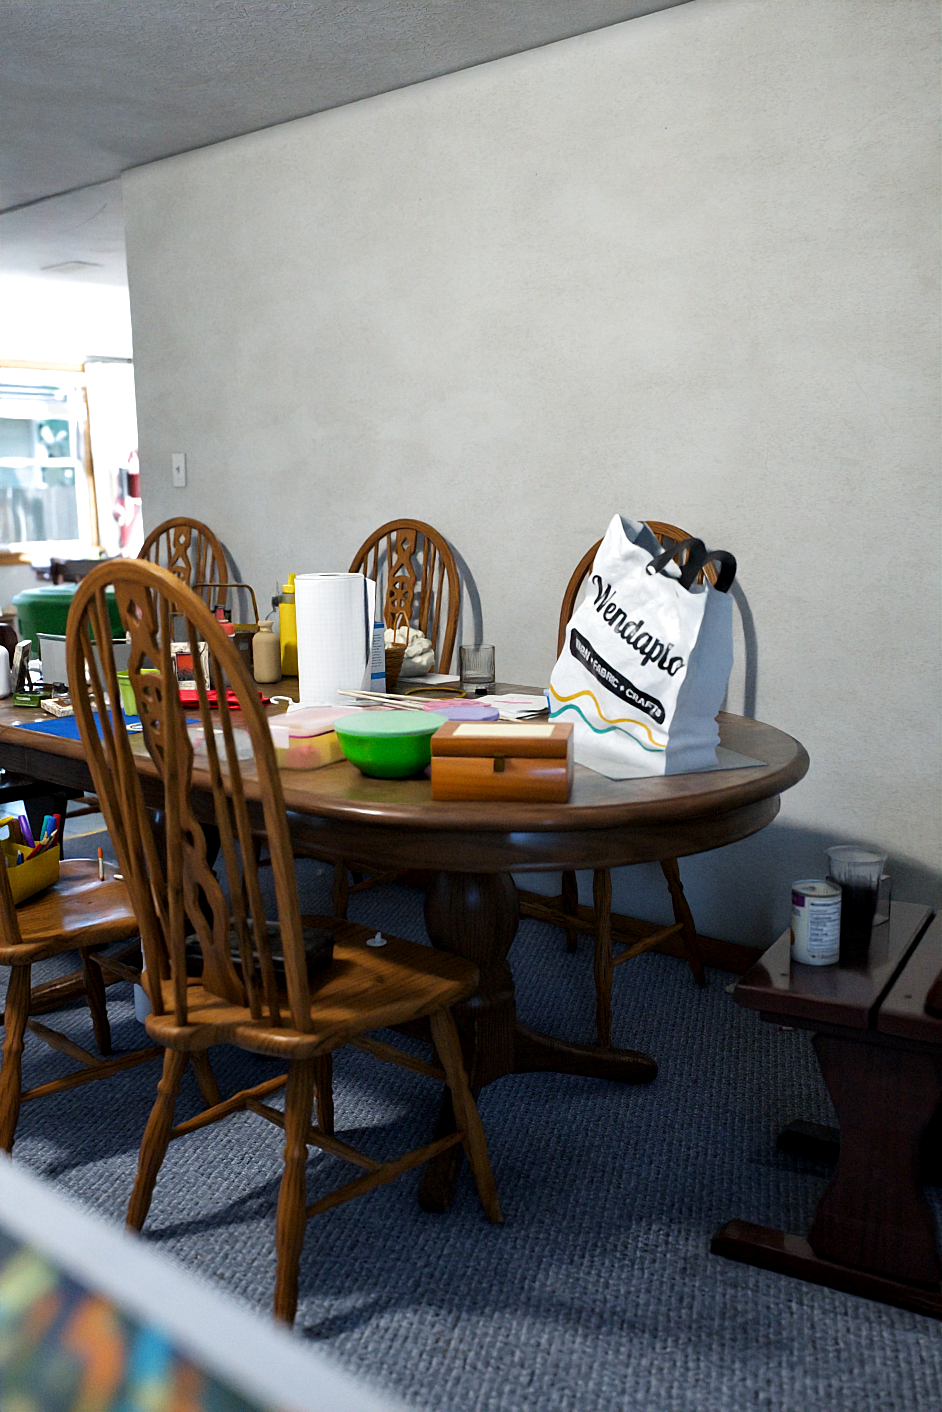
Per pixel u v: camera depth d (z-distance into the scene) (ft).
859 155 8.896
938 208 8.594
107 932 7.466
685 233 9.870
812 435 9.413
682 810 6.122
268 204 12.923
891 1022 5.878
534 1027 9.490
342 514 12.839
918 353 8.817
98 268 20.129
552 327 10.821
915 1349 5.924
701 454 10.047
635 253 10.187
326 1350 5.973
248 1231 6.937
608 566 6.868
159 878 6.340
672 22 9.695
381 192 11.889
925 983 6.185
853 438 9.209
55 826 8.148
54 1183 7.444
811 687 9.701
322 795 6.315
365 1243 6.812
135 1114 8.252
